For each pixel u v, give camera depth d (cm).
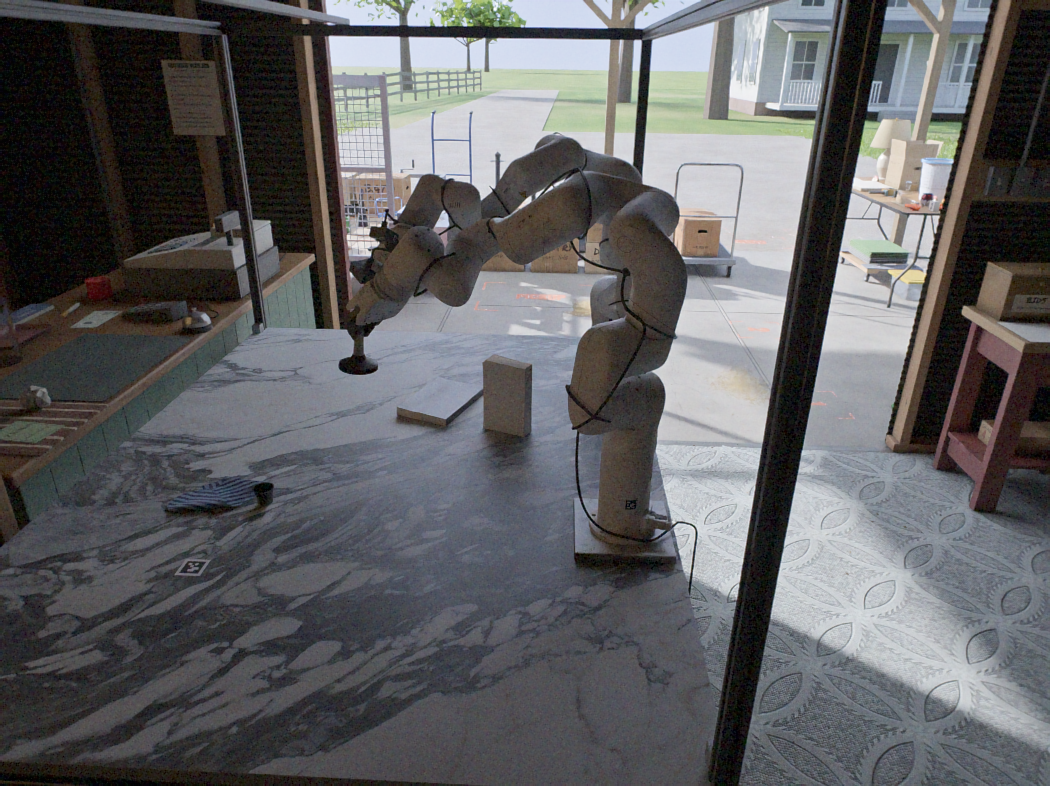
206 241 245.0
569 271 628.4
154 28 169.2
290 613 116.1
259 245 256.3
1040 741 195.4
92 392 172.3
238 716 97.8
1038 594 250.4
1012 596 249.3
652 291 109.4
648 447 125.6
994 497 294.2
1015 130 291.5
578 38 198.5
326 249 317.4
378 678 104.1
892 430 348.0
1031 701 207.8
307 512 142.2
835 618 238.1
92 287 237.5
